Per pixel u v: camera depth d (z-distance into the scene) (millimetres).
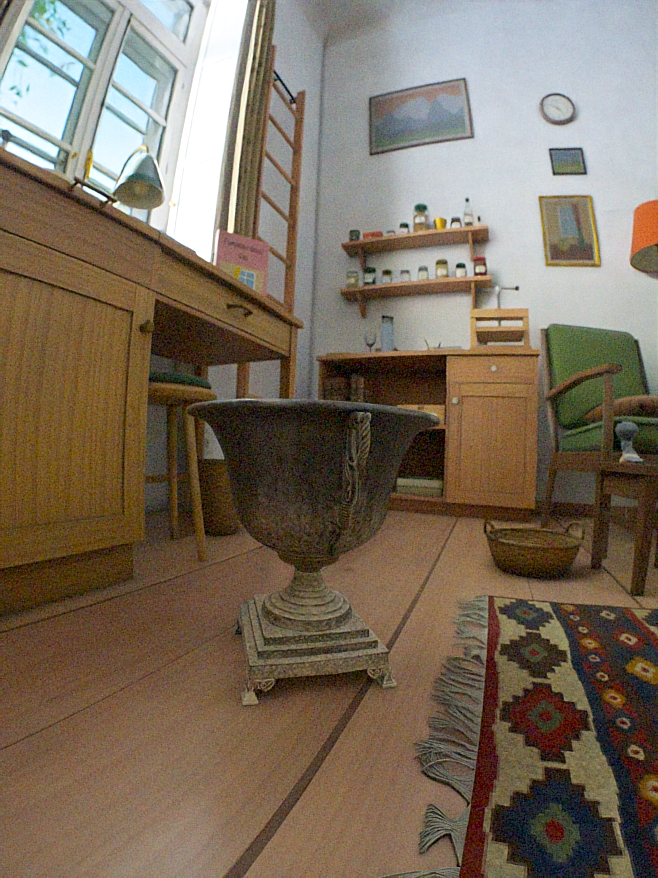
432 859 232
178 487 1789
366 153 2561
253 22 1787
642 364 1587
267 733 394
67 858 194
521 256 2113
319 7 2361
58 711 363
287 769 340
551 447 1586
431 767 337
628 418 1089
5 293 514
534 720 389
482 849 231
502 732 377
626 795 243
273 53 1811
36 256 552
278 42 2065
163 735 367
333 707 451
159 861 216
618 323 1861
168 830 247
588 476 1961
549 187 2003
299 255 2540
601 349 1614
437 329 2365
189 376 1014
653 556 1076
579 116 1862
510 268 2148
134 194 1062
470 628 677
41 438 604
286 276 2231
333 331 2685
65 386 644
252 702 446
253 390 2132
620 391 1540
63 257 602
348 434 404
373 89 2522
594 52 1744
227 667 529
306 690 487
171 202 1698
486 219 2201
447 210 2313
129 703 411
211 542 1258
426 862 229
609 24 1650
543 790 281
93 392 704
